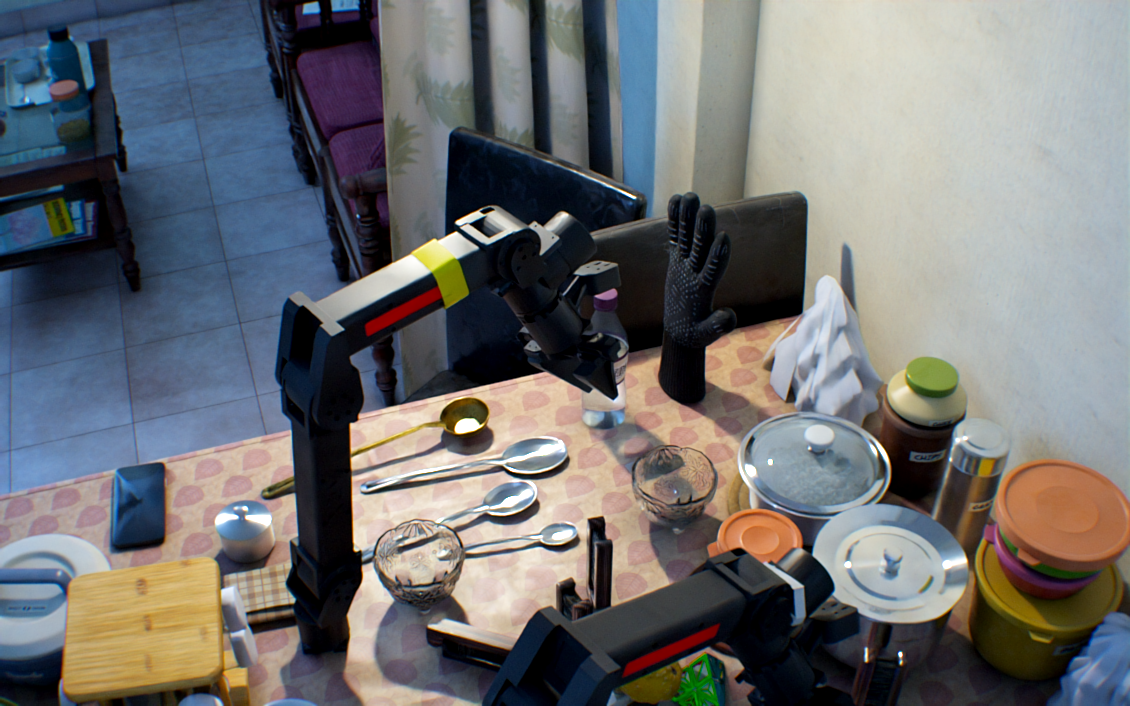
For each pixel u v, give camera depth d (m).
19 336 3.149
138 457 2.793
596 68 2.301
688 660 1.444
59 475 2.743
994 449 1.462
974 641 1.423
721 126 2.192
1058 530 1.288
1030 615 1.324
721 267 1.621
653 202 2.451
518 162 2.027
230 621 1.313
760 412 1.788
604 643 0.987
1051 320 1.502
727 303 1.957
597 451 1.726
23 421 2.887
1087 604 1.334
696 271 1.665
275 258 3.419
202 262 3.407
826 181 1.987
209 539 1.593
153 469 1.680
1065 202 1.426
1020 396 1.599
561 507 1.642
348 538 1.374
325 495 1.315
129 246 3.208
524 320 1.404
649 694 1.280
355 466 1.701
